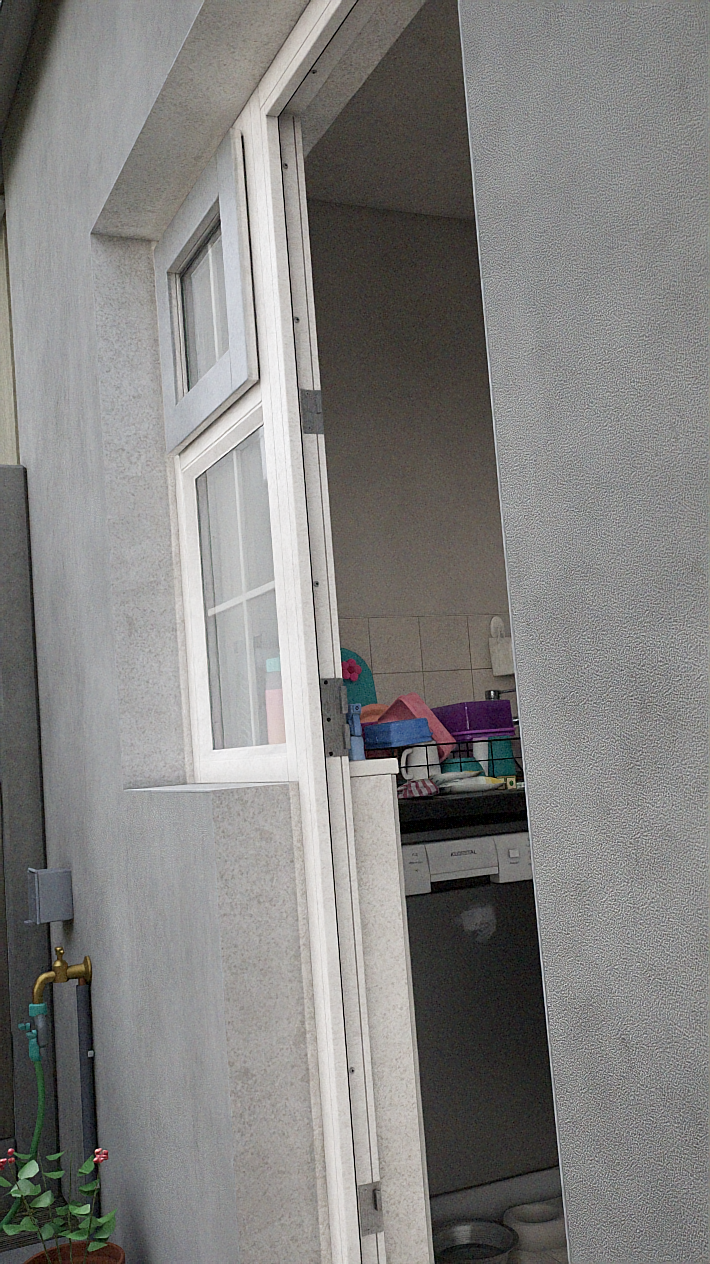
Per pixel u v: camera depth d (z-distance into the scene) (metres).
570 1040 0.953
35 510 3.059
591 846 0.919
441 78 2.796
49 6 2.664
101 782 2.465
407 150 3.116
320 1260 1.778
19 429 3.236
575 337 0.917
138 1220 2.277
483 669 3.395
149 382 2.408
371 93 2.836
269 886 1.810
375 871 1.883
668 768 0.833
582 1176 0.945
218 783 2.202
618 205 0.865
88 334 2.438
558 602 0.948
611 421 0.879
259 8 1.720
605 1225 0.920
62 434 2.714
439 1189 2.502
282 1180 1.768
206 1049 1.850
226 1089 1.765
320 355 3.305
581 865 0.931
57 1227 2.216
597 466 0.896
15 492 3.131
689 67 0.795
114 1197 2.458
